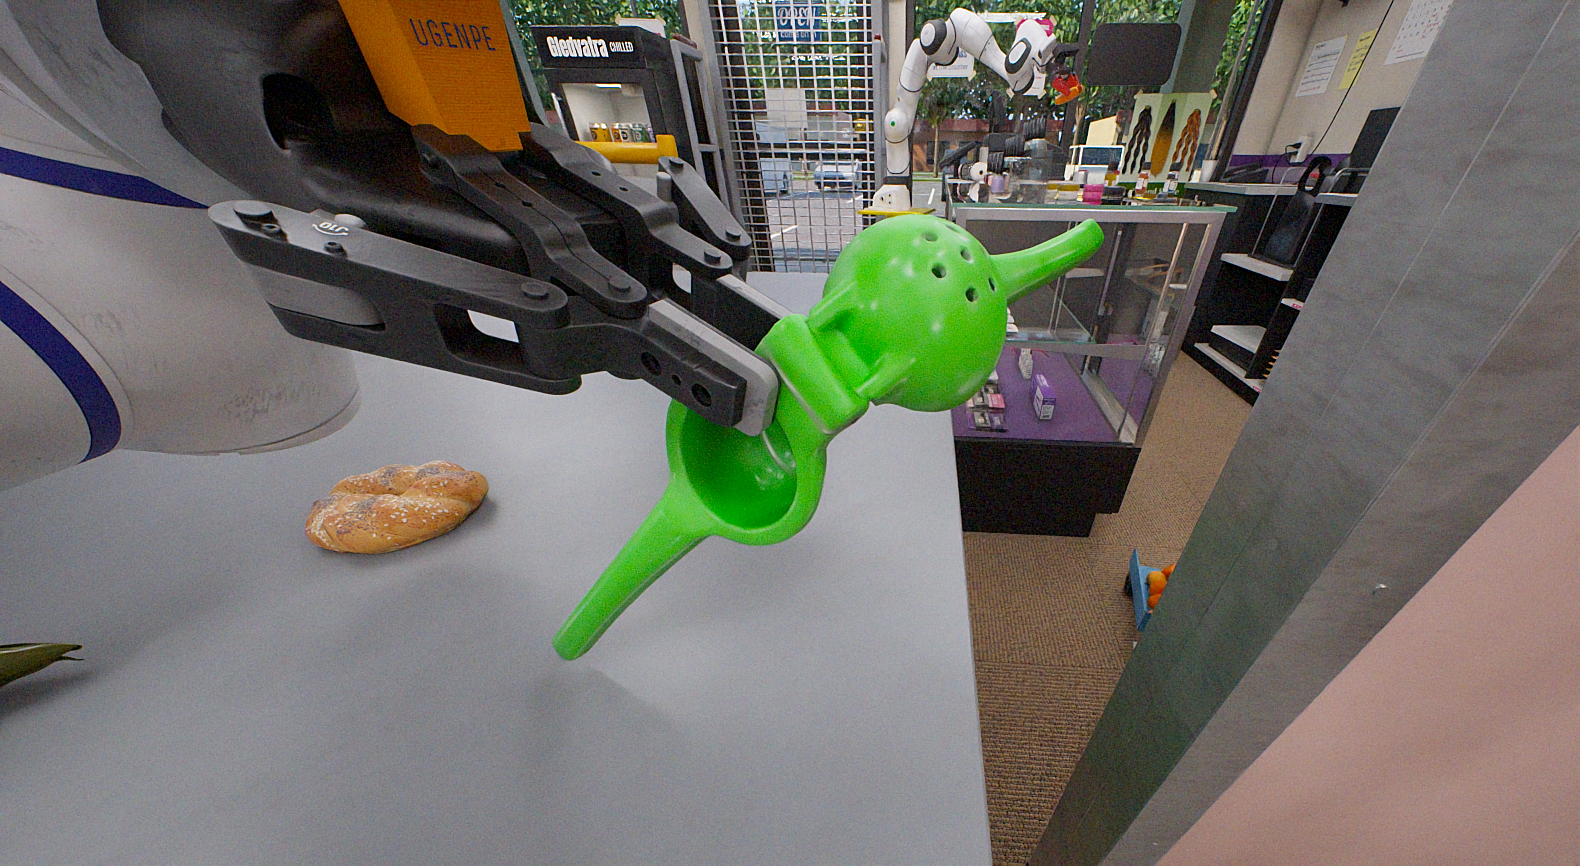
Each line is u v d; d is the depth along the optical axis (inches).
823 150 123.52
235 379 8.15
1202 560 13.01
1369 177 8.50
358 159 4.57
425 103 4.63
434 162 4.61
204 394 7.84
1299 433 9.82
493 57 4.83
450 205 4.66
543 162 5.40
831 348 5.29
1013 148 45.07
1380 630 9.95
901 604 10.71
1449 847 16.07
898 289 5.00
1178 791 14.81
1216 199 108.82
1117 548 61.21
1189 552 13.66
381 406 18.83
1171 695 14.26
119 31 4.35
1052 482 58.09
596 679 9.10
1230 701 11.79
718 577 11.34
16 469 6.28
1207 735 12.79
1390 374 7.94
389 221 4.49
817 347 5.08
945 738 8.24
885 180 93.93
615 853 6.83
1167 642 14.63
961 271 5.09
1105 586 55.70
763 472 7.14
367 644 9.70
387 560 11.71
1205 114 116.79
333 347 9.52
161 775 7.63
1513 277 6.31
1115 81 112.68
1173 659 14.24
